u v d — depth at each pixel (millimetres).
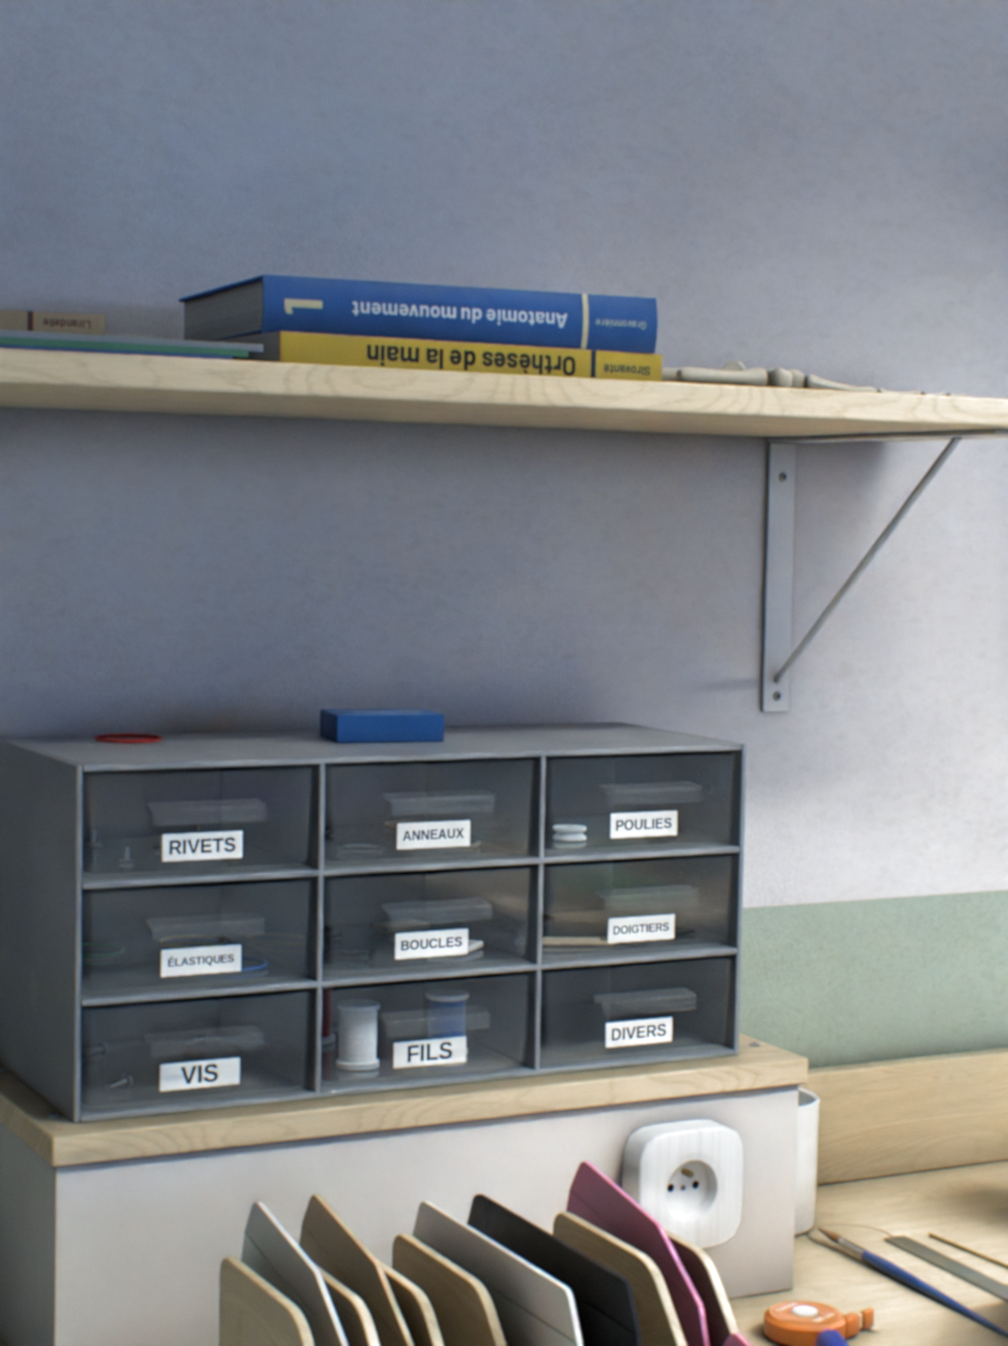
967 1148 1909
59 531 1552
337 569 1644
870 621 1855
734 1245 1570
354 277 1635
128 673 1580
